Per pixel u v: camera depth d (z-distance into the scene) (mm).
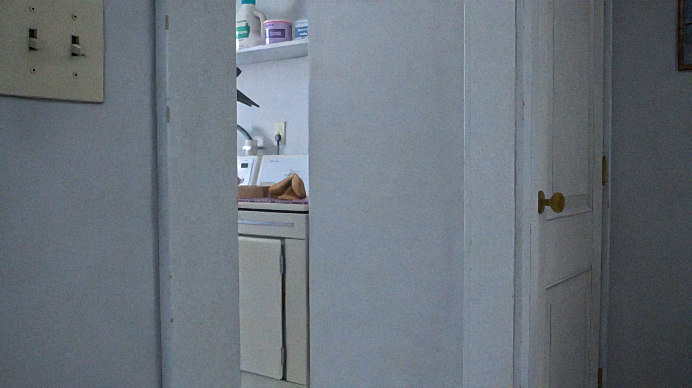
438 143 1826
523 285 1670
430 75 1832
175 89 764
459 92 1782
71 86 676
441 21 1804
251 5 3144
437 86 1820
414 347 1899
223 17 822
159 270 778
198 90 792
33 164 650
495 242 1697
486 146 1700
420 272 1877
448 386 1839
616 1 2303
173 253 768
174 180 767
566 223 2003
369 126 1959
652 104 2249
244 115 3394
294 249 2195
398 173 1907
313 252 2105
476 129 1715
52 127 665
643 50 2258
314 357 2122
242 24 3122
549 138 1886
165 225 767
